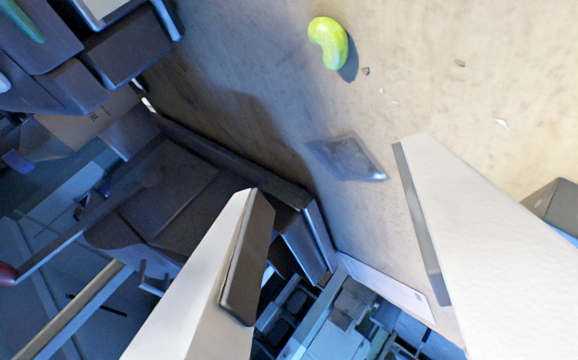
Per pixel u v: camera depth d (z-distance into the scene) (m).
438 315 0.391
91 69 0.207
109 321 4.337
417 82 0.149
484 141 0.149
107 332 4.017
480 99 0.134
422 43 0.132
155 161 0.508
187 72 0.328
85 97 0.205
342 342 3.636
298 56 0.191
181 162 0.487
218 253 0.062
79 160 4.176
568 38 0.099
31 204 3.945
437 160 0.053
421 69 0.142
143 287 0.413
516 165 0.147
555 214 0.126
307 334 3.526
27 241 3.576
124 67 0.218
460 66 0.129
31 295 2.840
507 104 0.128
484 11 0.108
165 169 0.488
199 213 0.416
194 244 0.386
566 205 0.128
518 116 0.129
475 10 0.110
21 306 2.792
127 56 0.217
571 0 0.092
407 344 5.419
